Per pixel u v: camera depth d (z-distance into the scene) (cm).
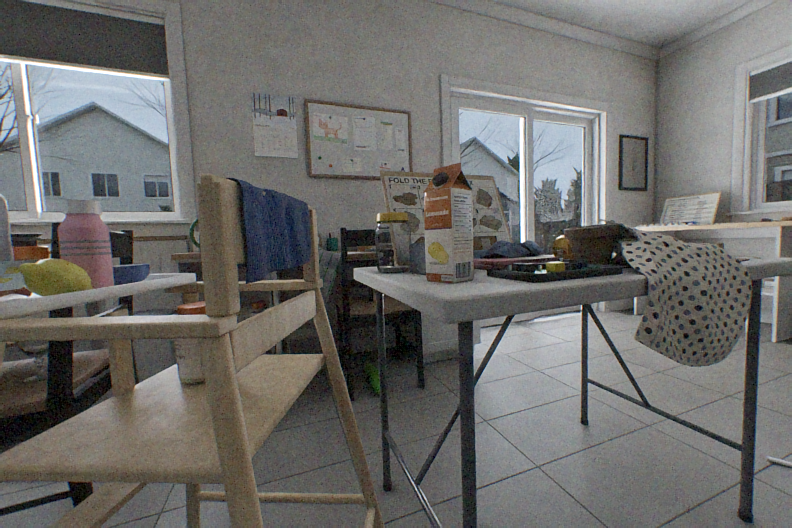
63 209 53.6
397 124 232.6
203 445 41.0
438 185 58.0
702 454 112.8
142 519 94.2
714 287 64.4
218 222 35.9
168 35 180.7
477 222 103.9
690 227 257.9
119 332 35.3
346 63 217.9
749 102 270.2
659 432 126.0
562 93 288.0
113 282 58.3
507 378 179.2
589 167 322.4
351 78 219.7
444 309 43.6
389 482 101.7
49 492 106.2
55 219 175.6
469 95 261.1
